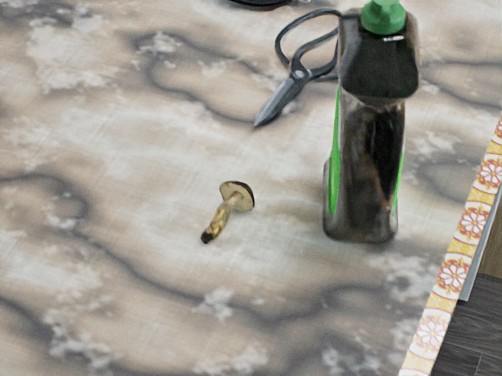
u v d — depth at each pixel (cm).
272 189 103.4
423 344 92.3
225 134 108.0
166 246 98.9
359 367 90.7
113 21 119.0
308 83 112.7
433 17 119.4
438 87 112.3
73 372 90.4
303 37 117.3
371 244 99.1
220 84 112.6
